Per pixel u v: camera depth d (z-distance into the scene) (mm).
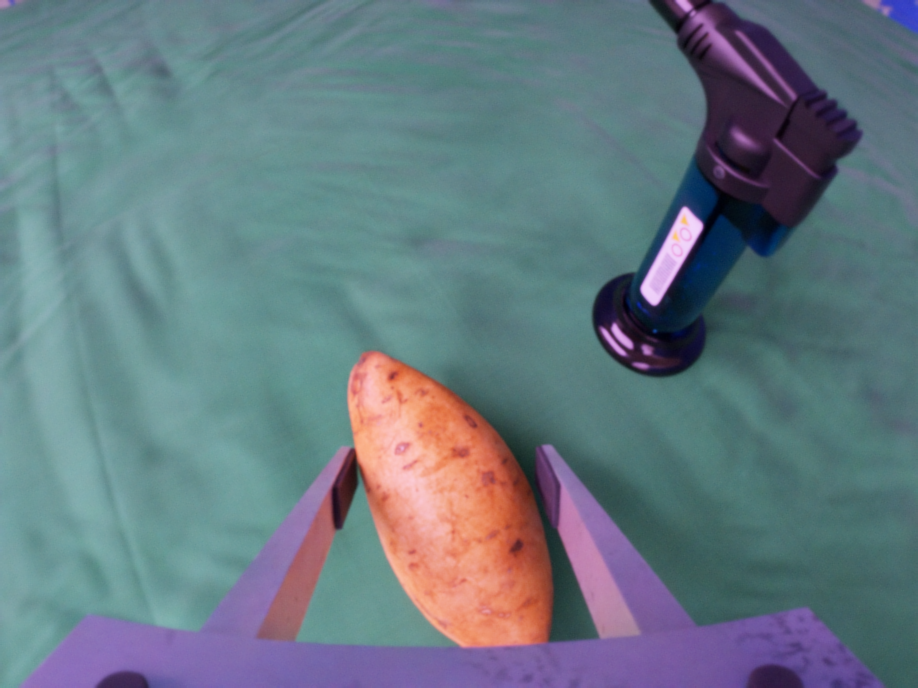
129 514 193
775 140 137
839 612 180
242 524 195
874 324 253
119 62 355
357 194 280
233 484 202
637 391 229
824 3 480
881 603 180
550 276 257
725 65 135
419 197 280
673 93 343
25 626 166
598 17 395
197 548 189
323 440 213
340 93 326
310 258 258
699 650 53
